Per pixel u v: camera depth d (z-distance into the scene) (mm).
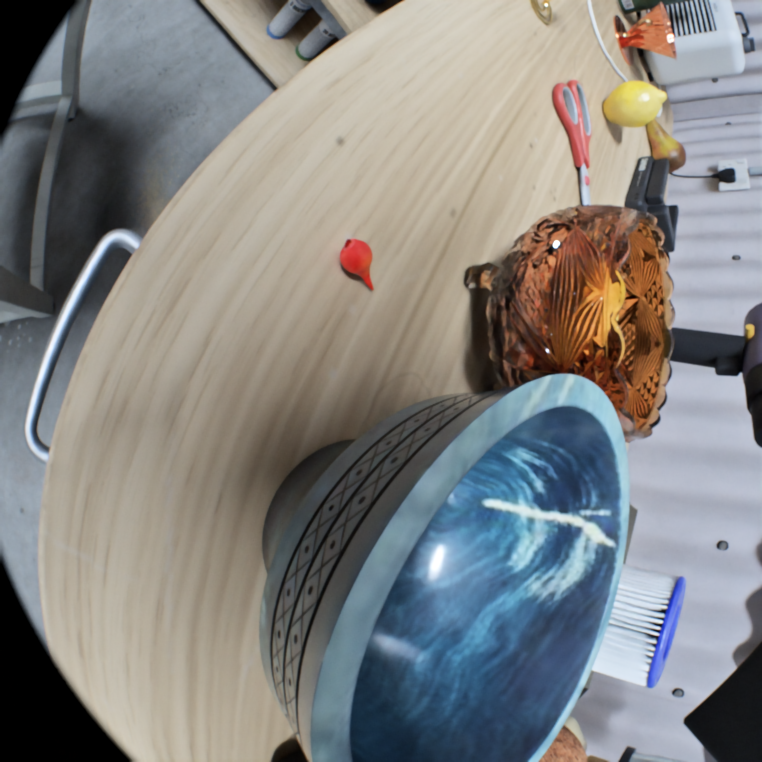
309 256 146
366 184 168
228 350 116
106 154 398
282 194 130
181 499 95
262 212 124
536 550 187
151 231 85
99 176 397
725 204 767
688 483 535
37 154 211
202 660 83
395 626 149
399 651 139
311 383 149
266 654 58
